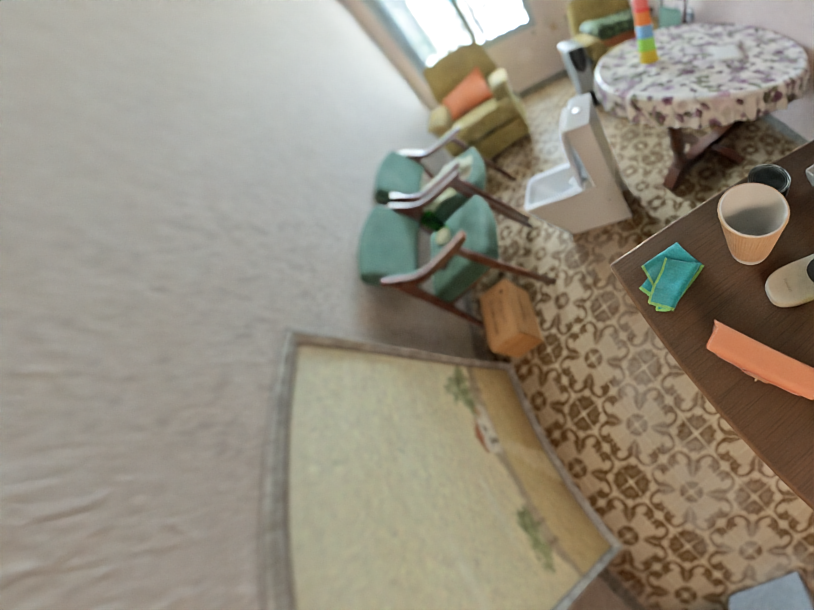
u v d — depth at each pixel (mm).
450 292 872
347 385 325
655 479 987
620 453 1025
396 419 416
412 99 1287
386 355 490
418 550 252
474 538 389
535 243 1482
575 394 1124
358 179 621
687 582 758
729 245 433
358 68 686
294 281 280
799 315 433
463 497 456
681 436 1090
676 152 1535
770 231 468
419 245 975
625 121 2052
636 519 887
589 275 1412
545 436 1002
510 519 538
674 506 936
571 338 1247
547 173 1304
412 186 899
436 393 618
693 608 691
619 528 855
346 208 528
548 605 386
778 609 588
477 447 640
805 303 443
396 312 651
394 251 653
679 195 1692
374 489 256
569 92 2330
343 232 492
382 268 568
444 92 1386
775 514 945
